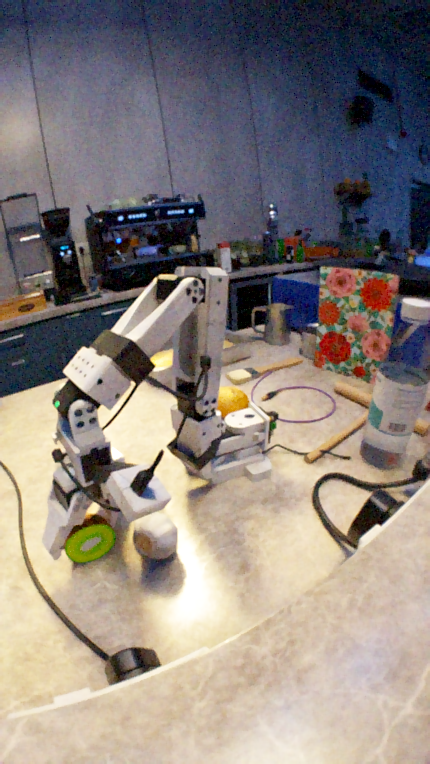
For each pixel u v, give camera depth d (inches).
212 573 10.60
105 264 70.96
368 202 113.32
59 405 9.44
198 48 64.26
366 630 3.68
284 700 3.11
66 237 72.21
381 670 3.00
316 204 104.02
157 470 16.28
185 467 15.81
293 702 3.05
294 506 12.62
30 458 18.67
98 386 8.91
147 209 64.00
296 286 28.91
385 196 115.81
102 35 55.15
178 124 75.28
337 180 102.58
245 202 93.93
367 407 17.91
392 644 3.29
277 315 27.69
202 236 94.11
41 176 70.15
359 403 18.36
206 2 55.51
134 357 9.24
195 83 70.17
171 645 8.38
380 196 114.61
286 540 11.21
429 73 88.38
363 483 12.36
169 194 84.53
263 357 26.99
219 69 69.55
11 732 2.98
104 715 3.31
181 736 2.93
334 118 89.27
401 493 11.60
